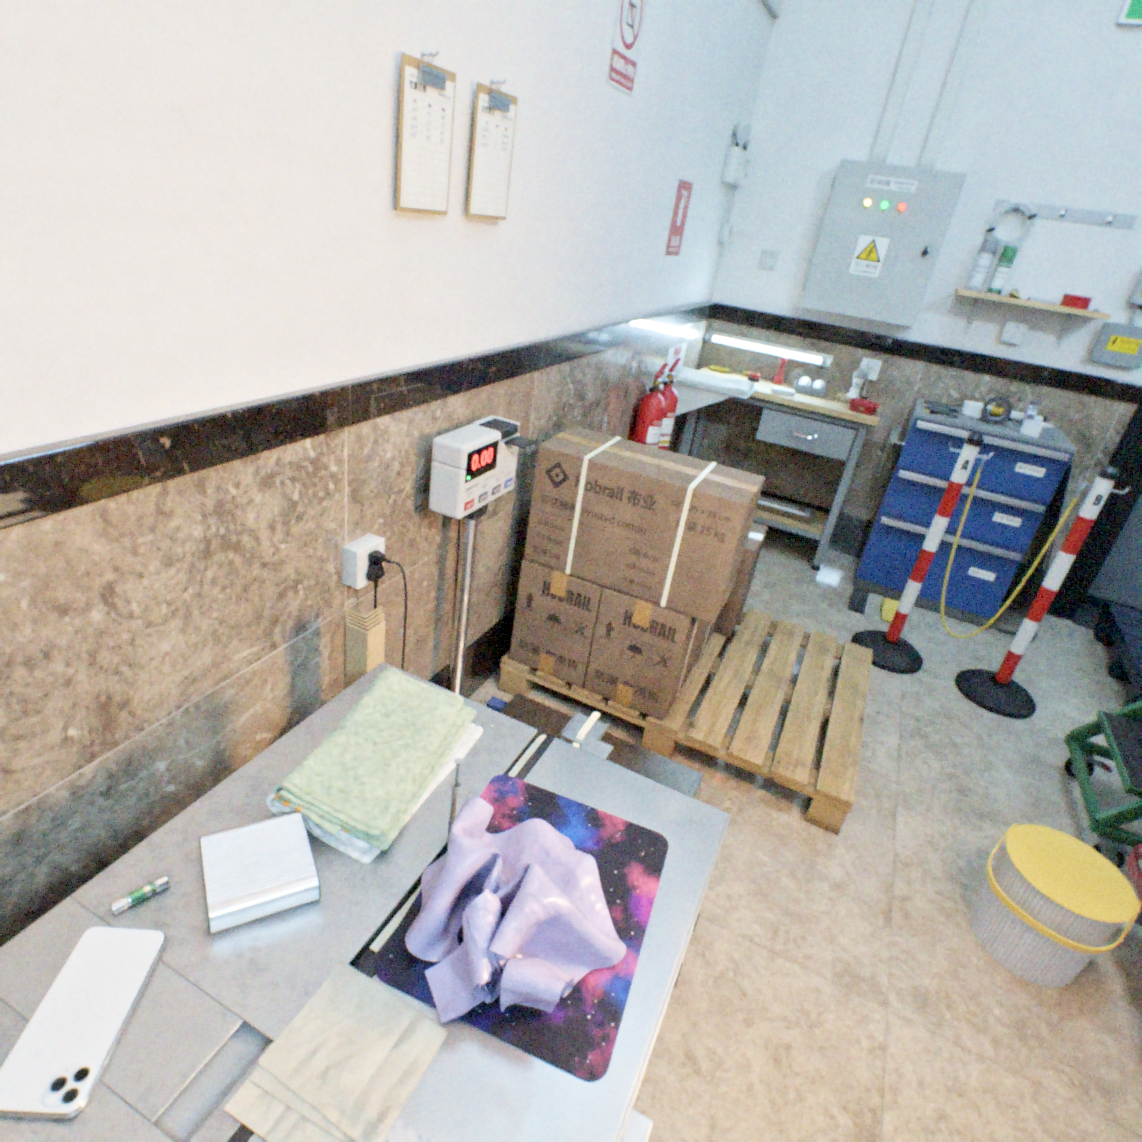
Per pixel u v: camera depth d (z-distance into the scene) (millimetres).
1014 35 2763
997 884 1671
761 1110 1320
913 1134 1319
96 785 1069
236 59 934
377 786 858
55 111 769
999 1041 1499
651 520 1898
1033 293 3023
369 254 1271
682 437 3873
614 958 711
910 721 2483
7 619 872
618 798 937
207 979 663
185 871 759
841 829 1981
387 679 1020
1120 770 1963
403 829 846
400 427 1485
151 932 686
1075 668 2983
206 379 1045
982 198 2985
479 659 2245
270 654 1335
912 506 3127
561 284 2003
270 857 750
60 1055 586
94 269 855
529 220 1736
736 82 2870
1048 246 2946
